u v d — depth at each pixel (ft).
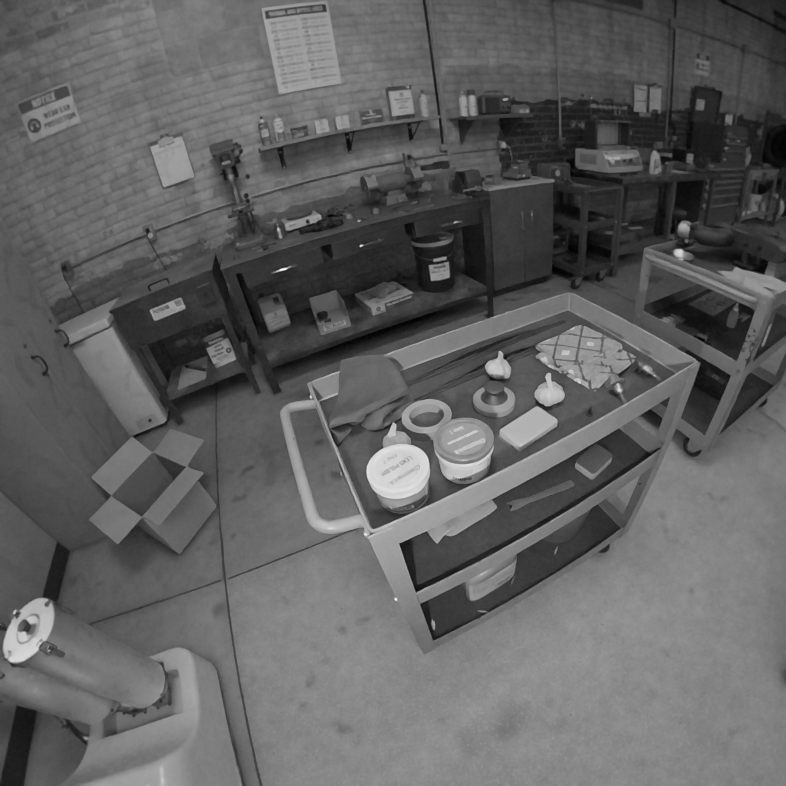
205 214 7.251
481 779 2.494
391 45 6.706
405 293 8.668
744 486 4.320
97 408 5.532
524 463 2.008
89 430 5.072
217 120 6.296
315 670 3.521
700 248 4.739
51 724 2.820
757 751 2.053
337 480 5.740
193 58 5.407
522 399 2.666
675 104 10.255
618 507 4.587
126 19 4.465
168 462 5.269
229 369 7.672
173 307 6.211
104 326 5.845
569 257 10.622
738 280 3.677
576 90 8.826
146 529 4.883
